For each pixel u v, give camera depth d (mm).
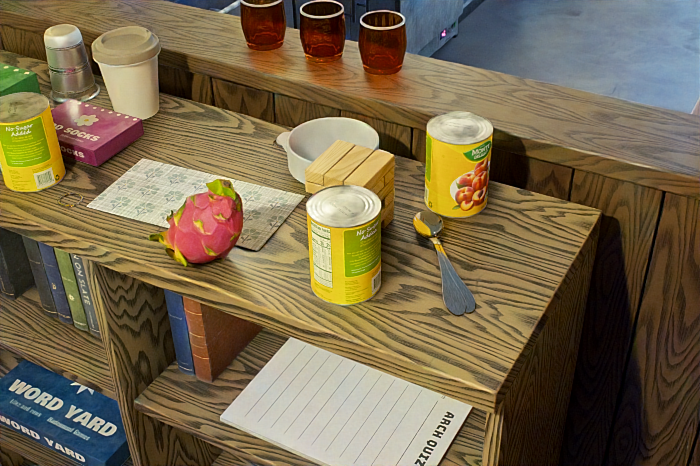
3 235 1395
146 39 1220
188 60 1336
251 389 1272
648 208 1098
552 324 986
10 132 1075
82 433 1528
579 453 1383
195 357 1277
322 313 930
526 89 1217
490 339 893
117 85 1232
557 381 1123
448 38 3780
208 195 936
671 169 1047
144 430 1319
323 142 1171
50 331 1393
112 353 1206
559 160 1111
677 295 1145
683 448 1275
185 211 958
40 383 1626
